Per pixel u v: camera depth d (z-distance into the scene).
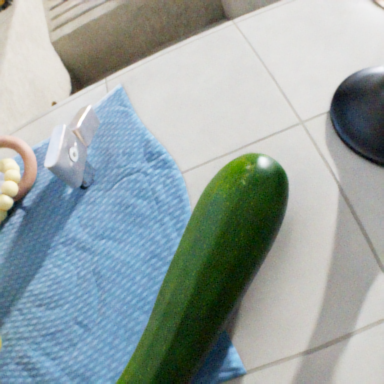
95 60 0.885
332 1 0.299
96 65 0.900
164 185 0.261
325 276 0.193
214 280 0.170
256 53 0.297
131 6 0.785
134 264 0.239
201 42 0.329
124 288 0.232
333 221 0.207
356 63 0.256
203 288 0.169
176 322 0.167
